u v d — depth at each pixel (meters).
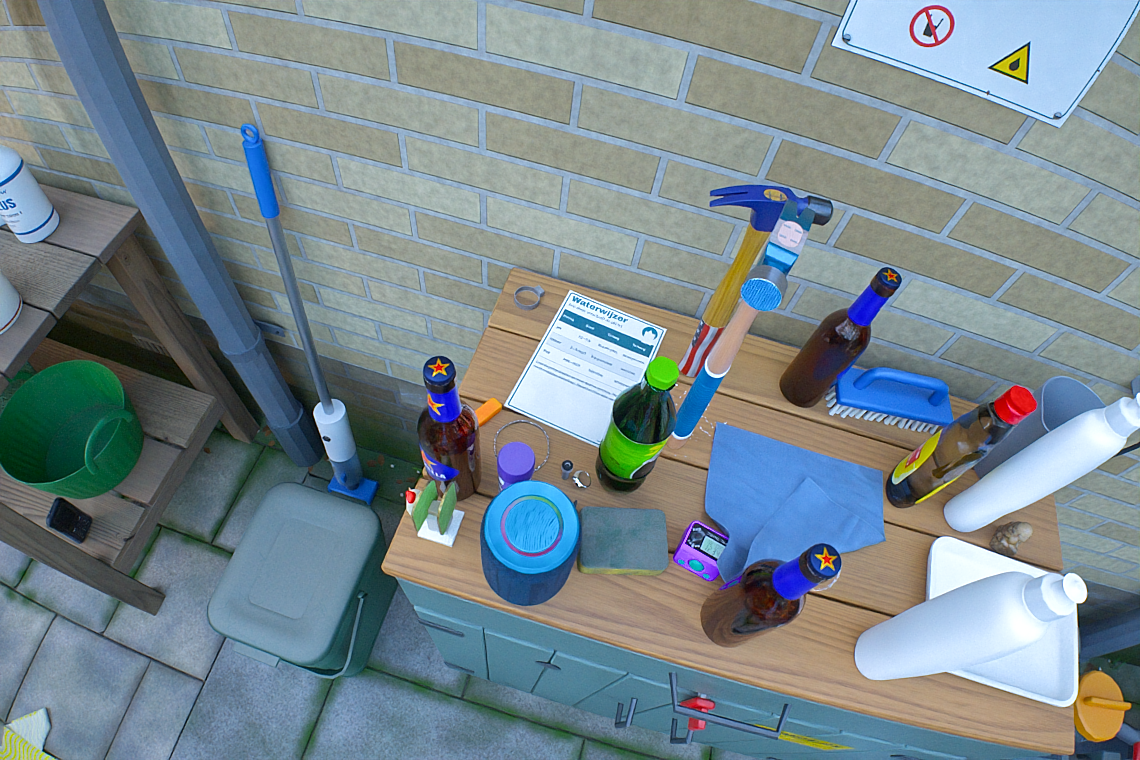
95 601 1.354
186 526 1.481
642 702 0.946
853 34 0.505
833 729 0.753
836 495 0.721
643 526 0.642
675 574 0.651
